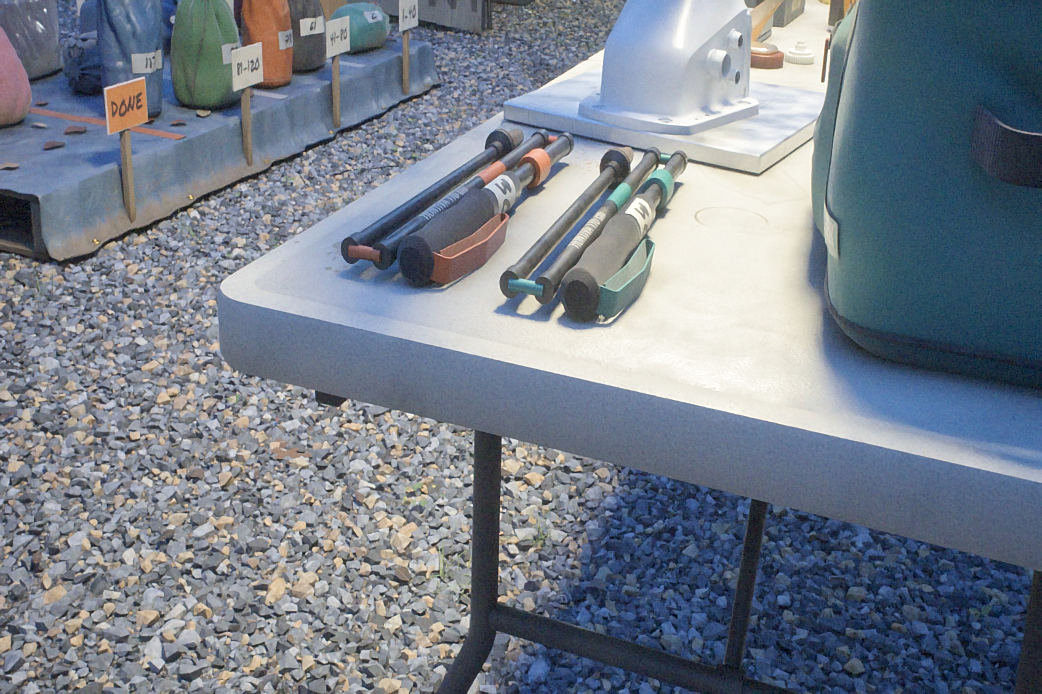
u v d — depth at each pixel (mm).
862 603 2097
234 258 3366
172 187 3667
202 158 3819
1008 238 745
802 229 1045
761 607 2045
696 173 1182
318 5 4650
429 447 2466
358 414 2596
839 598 2099
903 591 2113
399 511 2257
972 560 2232
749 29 1321
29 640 1872
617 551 2182
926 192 753
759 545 1044
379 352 807
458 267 885
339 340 816
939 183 750
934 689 1892
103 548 2106
